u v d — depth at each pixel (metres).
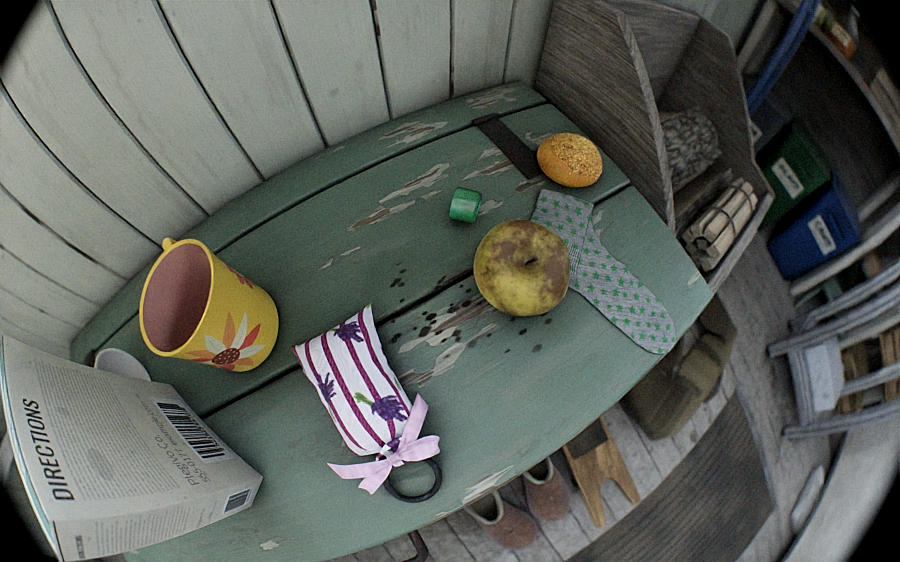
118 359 0.191
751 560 0.309
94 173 0.143
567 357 0.238
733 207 0.360
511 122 0.345
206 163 0.245
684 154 0.429
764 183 0.417
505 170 0.312
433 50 0.287
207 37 0.144
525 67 0.373
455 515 0.540
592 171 0.282
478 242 0.278
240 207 0.299
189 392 0.217
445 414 0.222
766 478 0.458
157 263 0.162
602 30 0.245
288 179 0.312
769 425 0.541
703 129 0.451
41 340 0.152
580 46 0.288
